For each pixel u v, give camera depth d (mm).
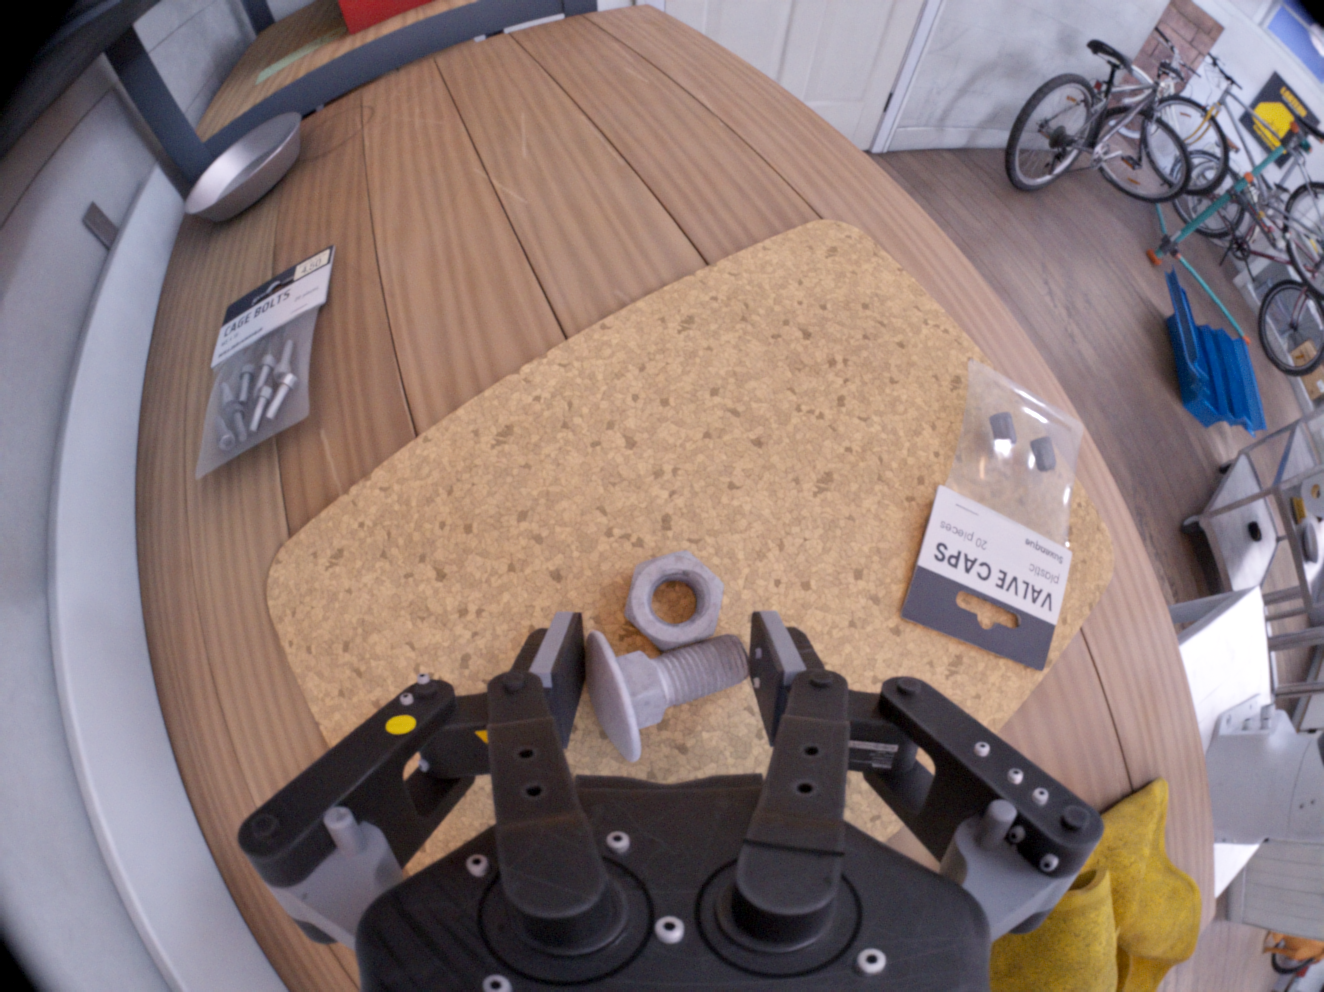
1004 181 1567
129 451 159
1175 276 1210
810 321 193
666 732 151
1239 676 332
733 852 60
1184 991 647
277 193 219
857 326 194
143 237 168
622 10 293
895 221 219
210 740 137
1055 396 197
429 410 179
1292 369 1371
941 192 1483
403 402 179
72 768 71
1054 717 159
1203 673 332
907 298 201
